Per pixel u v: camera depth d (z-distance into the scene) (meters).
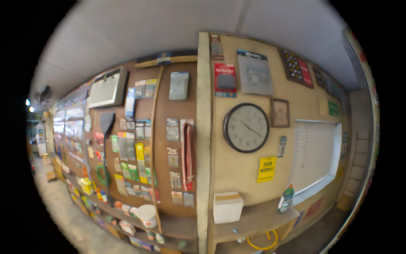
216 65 0.627
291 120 0.620
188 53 0.800
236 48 0.638
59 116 0.900
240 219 0.472
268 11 0.309
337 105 0.609
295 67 0.608
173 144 0.851
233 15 0.432
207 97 0.614
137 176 0.837
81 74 0.701
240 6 0.339
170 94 0.795
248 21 0.461
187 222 0.756
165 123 0.856
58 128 0.893
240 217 0.492
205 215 0.594
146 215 0.617
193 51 0.809
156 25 0.502
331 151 0.740
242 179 0.615
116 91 0.745
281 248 0.456
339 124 0.647
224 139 0.623
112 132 0.861
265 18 0.382
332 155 0.737
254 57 0.596
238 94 0.629
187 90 0.861
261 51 0.636
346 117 0.602
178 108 0.858
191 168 0.535
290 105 0.623
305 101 0.622
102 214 0.662
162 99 0.862
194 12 0.427
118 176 0.826
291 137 0.617
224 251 0.382
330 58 0.371
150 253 0.556
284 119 0.609
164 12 0.392
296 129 0.768
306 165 0.756
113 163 0.853
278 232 0.408
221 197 0.530
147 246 0.576
